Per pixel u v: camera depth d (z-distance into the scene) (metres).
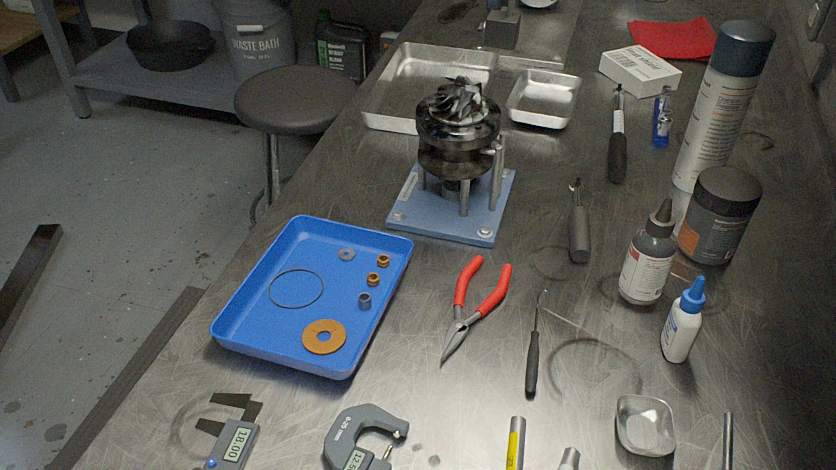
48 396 1.775
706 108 0.879
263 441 0.646
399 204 0.912
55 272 2.131
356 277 0.815
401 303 0.787
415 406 0.678
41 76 3.117
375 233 0.841
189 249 2.219
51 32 2.578
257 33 2.516
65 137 2.728
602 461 0.634
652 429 0.658
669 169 1.002
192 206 2.394
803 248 0.869
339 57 2.610
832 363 0.727
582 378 0.707
